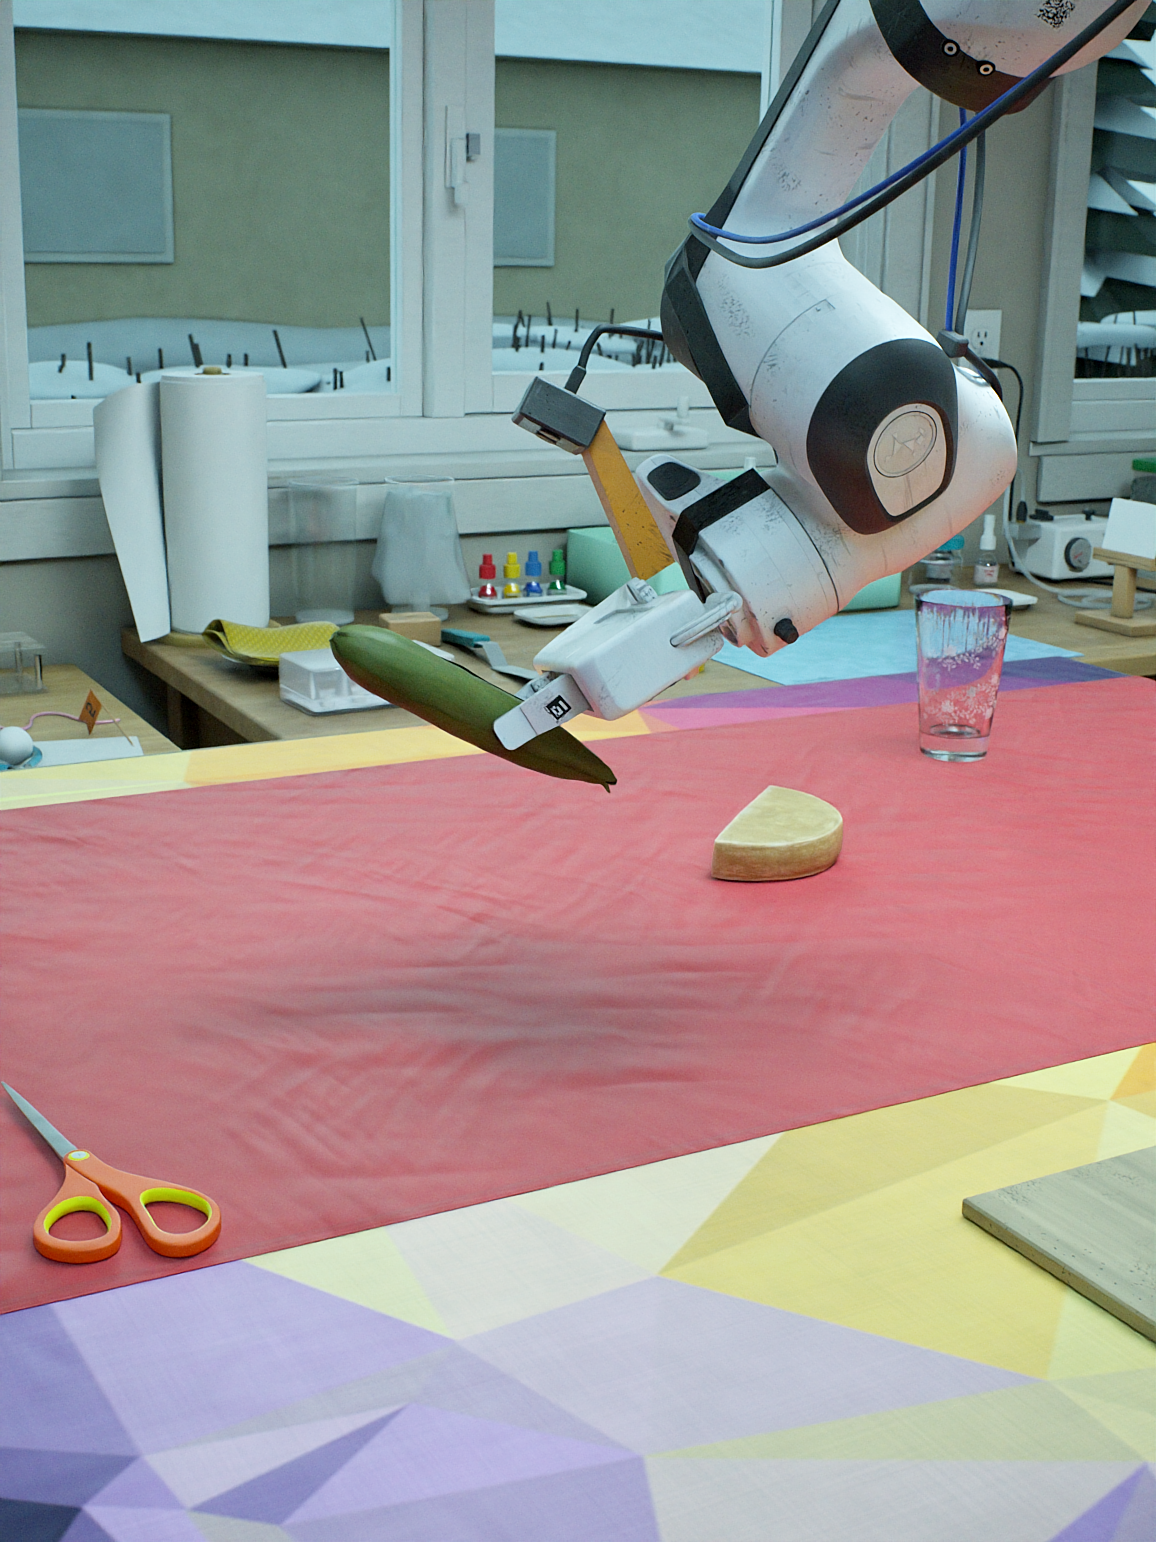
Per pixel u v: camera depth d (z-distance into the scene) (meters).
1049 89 2.692
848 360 0.948
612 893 1.268
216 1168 0.885
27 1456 0.673
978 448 1.032
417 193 2.446
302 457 2.428
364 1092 0.967
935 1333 0.762
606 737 1.667
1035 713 1.779
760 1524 0.645
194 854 1.331
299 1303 0.775
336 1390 0.717
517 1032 1.044
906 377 0.951
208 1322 0.760
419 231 2.459
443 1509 0.650
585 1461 0.678
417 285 2.475
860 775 1.560
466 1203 0.857
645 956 1.158
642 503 1.044
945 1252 0.824
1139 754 1.641
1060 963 1.158
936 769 1.582
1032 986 1.121
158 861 1.314
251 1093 0.963
